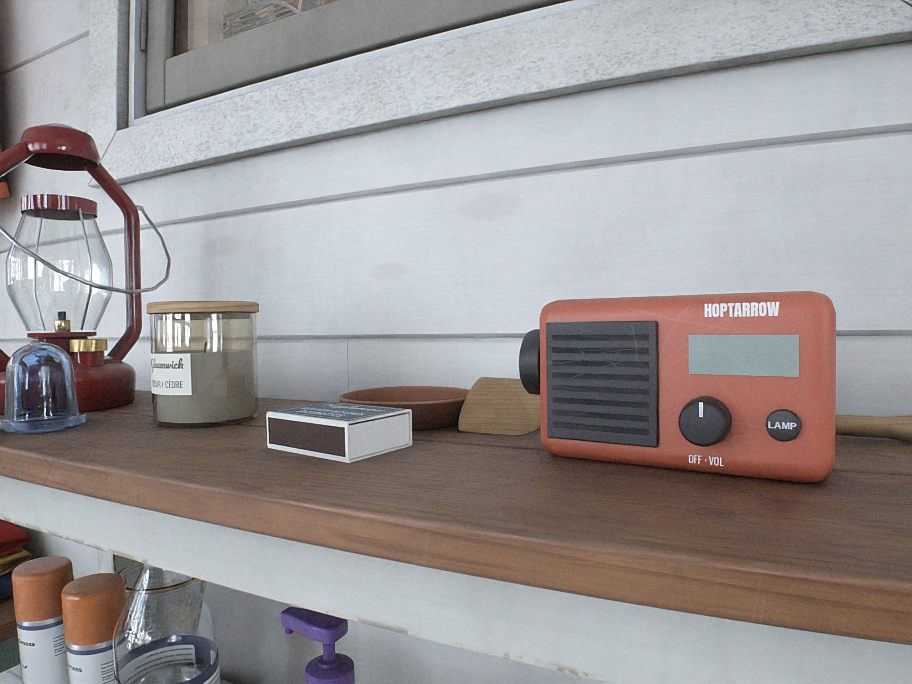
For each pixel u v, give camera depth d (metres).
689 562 0.178
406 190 0.547
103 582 0.505
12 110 0.844
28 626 0.516
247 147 0.605
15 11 0.839
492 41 0.482
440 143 0.526
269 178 0.616
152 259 0.704
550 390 0.305
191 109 0.642
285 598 0.273
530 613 0.219
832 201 0.394
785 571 0.166
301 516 0.245
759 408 0.252
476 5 0.517
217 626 0.677
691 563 0.177
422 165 0.535
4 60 0.854
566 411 0.300
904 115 0.372
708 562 0.175
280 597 0.275
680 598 0.179
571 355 0.298
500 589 0.224
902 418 0.321
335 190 0.579
